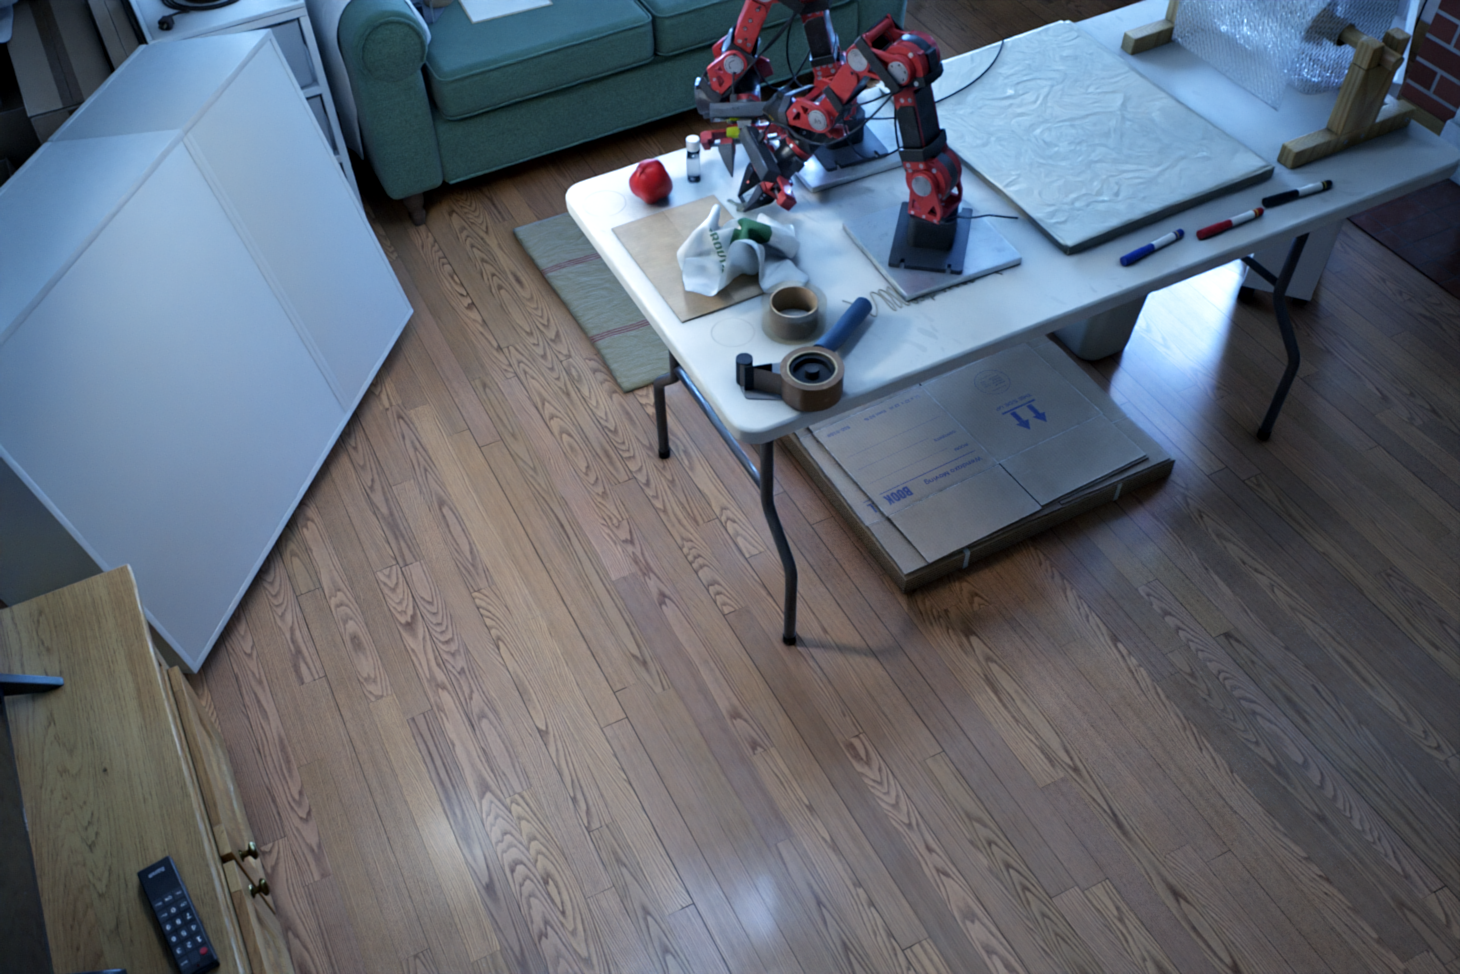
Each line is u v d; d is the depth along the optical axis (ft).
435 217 11.961
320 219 9.572
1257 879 7.572
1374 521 9.209
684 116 12.815
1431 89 11.670
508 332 10.906
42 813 6.119
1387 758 8.028
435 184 11.528
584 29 11.187
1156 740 8.180
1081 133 8.052
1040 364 10.060
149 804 6.123
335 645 8.936
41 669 6.648
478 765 8.288
